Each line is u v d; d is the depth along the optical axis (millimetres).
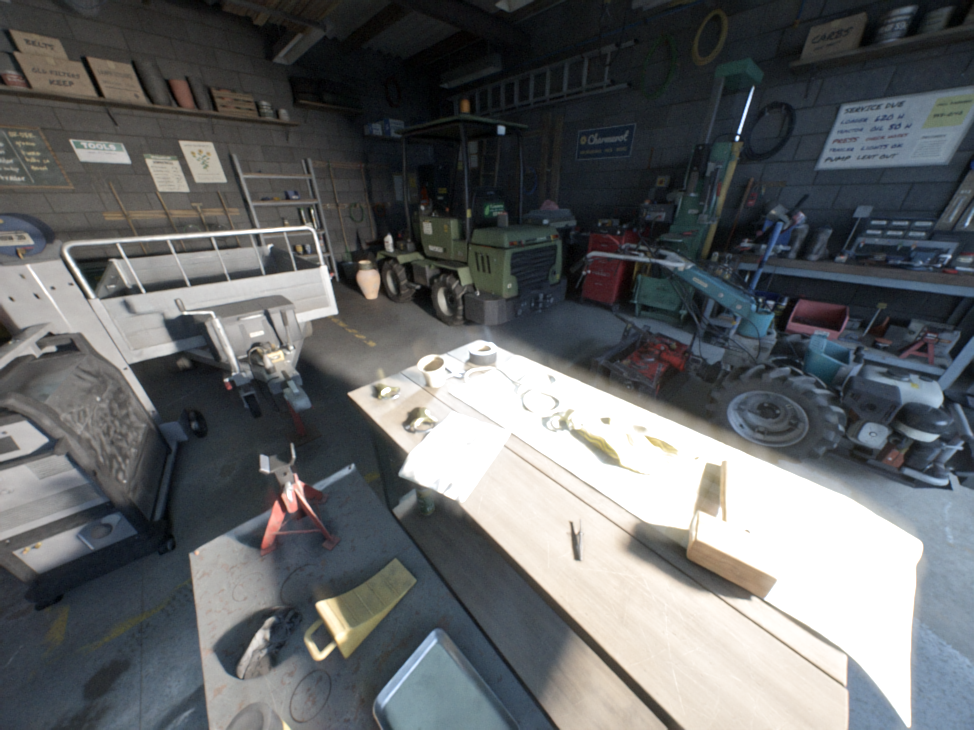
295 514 888
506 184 5384
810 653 470
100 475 1156
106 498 1213
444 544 1181
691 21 3161
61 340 1381
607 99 3897
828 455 1747
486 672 661
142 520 1295
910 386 1534
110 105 3559
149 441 1584
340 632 645
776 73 2882
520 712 611
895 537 633
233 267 3460
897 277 2304
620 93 3784
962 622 1164
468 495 713
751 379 1710
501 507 685
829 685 440
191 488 1712
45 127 3407
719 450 812
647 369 2223
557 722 788
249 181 4641
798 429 1675
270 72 4424
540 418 944
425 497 1237
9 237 3141
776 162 3061
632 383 2208
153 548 1320
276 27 4325
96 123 3608
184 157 4139
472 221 3471
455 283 3378
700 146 2861
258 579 824
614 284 3866
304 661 681
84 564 1227
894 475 1627
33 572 1167
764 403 1787
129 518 1251
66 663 1088
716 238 3575
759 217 3268
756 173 3179
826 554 587
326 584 811
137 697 1012
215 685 651
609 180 4184
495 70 4459
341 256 5854
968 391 2330
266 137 4611
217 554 883
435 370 1138
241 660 665
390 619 744
